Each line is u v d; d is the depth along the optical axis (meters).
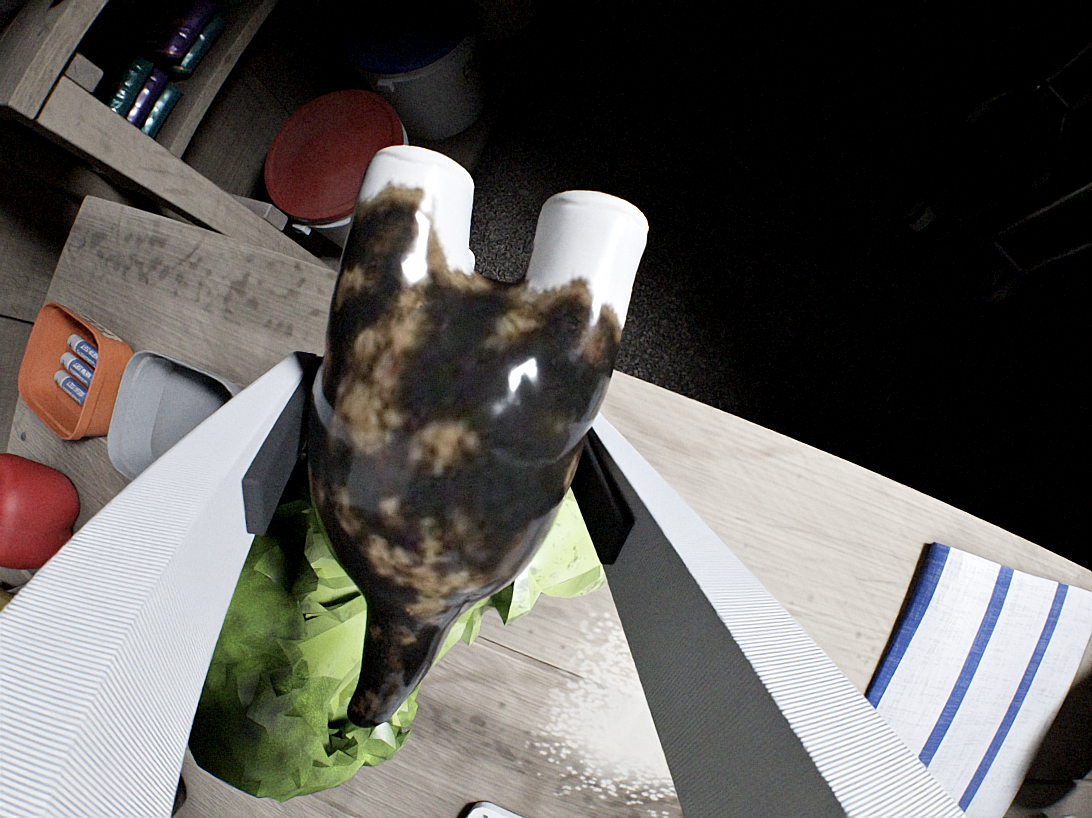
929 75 1.038
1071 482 0.940
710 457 0.222
